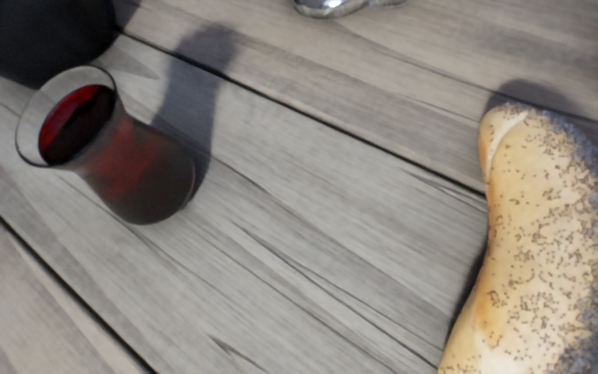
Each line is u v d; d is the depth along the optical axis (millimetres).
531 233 175
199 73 327
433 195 238
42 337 271
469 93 257
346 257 237
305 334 226
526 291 167
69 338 265
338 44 301
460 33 277
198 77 326
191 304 251
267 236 256
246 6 344
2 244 314
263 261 250
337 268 236
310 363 219
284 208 260
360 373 211
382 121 266
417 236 231
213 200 277
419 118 260
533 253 171
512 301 168
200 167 290
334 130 273
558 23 260
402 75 276
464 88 260
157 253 272
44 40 313
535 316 162
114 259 279
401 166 250
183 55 343
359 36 299
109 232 290
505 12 274
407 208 239
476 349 172
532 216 178
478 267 216
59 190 319
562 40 254
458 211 230
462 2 286
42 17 299
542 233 173
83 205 306
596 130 227
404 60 280
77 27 323
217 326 241
